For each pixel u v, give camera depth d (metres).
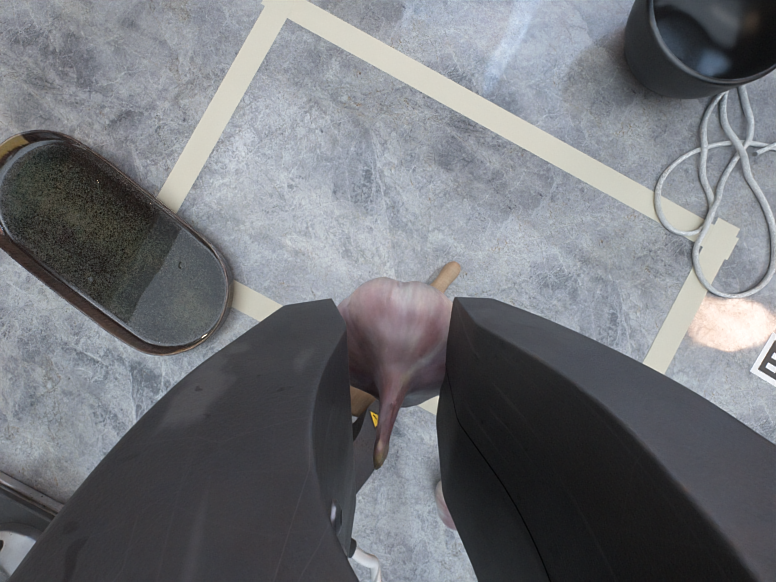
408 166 0.305
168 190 0.303
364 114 0.305
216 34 0.304
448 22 0.305
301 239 0.304
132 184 0.295
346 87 0.305
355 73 0.305
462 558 0.305
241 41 0.304
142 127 0.303
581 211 0.306
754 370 0.307
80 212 0.295
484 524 0.070
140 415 0.303
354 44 0.304
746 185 0.307
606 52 0.306
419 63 0.305
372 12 0.305
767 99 0.308
